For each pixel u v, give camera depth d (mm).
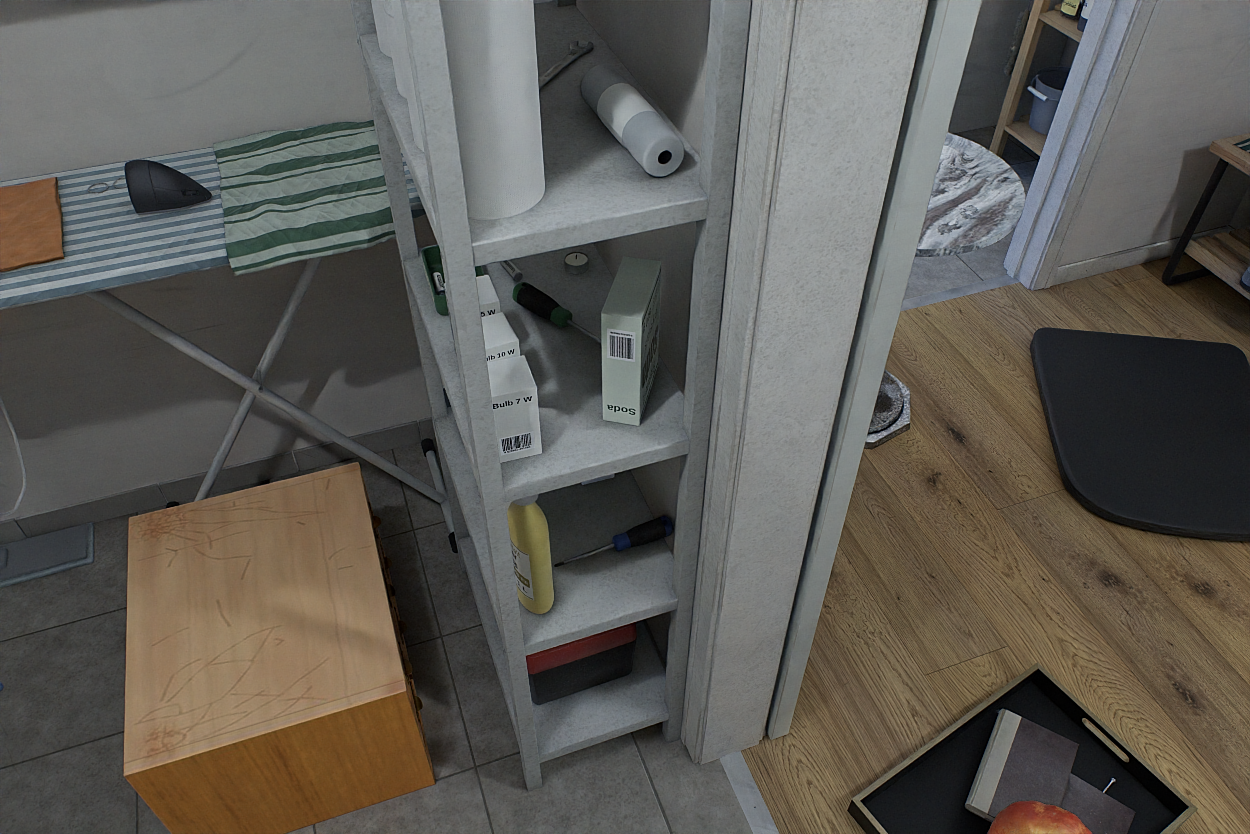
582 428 1243
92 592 2068
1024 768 1723
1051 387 2472
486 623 1870
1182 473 2252
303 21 1637
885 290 1065
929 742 1768
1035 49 3366
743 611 1451
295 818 1676
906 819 1712
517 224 940
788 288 1015
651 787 1758
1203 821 1712
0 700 1886
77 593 2066
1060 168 2590
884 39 846
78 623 2012
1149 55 2365
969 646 1969
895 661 1944
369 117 1790
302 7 1621
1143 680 1913
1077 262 2819
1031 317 2735
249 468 2254
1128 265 2901
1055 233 2682
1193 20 2337
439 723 1849
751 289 1008
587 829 1704
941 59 877
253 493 1816
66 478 2104
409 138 1062
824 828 1705
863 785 1760
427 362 1667
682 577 1440
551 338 1373
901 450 2364
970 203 1949
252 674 1542
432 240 2016
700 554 1408
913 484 2284
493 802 1739
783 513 1306
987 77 3376
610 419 1248
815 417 1185
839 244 998
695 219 989
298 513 1781
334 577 1678
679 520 1365
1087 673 1924
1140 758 1746
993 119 3519
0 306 1397
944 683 1909
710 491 1293
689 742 1779
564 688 1731
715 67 883
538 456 1208
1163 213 2808
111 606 2042
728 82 891
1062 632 1992
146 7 1541
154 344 1956
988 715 1855
